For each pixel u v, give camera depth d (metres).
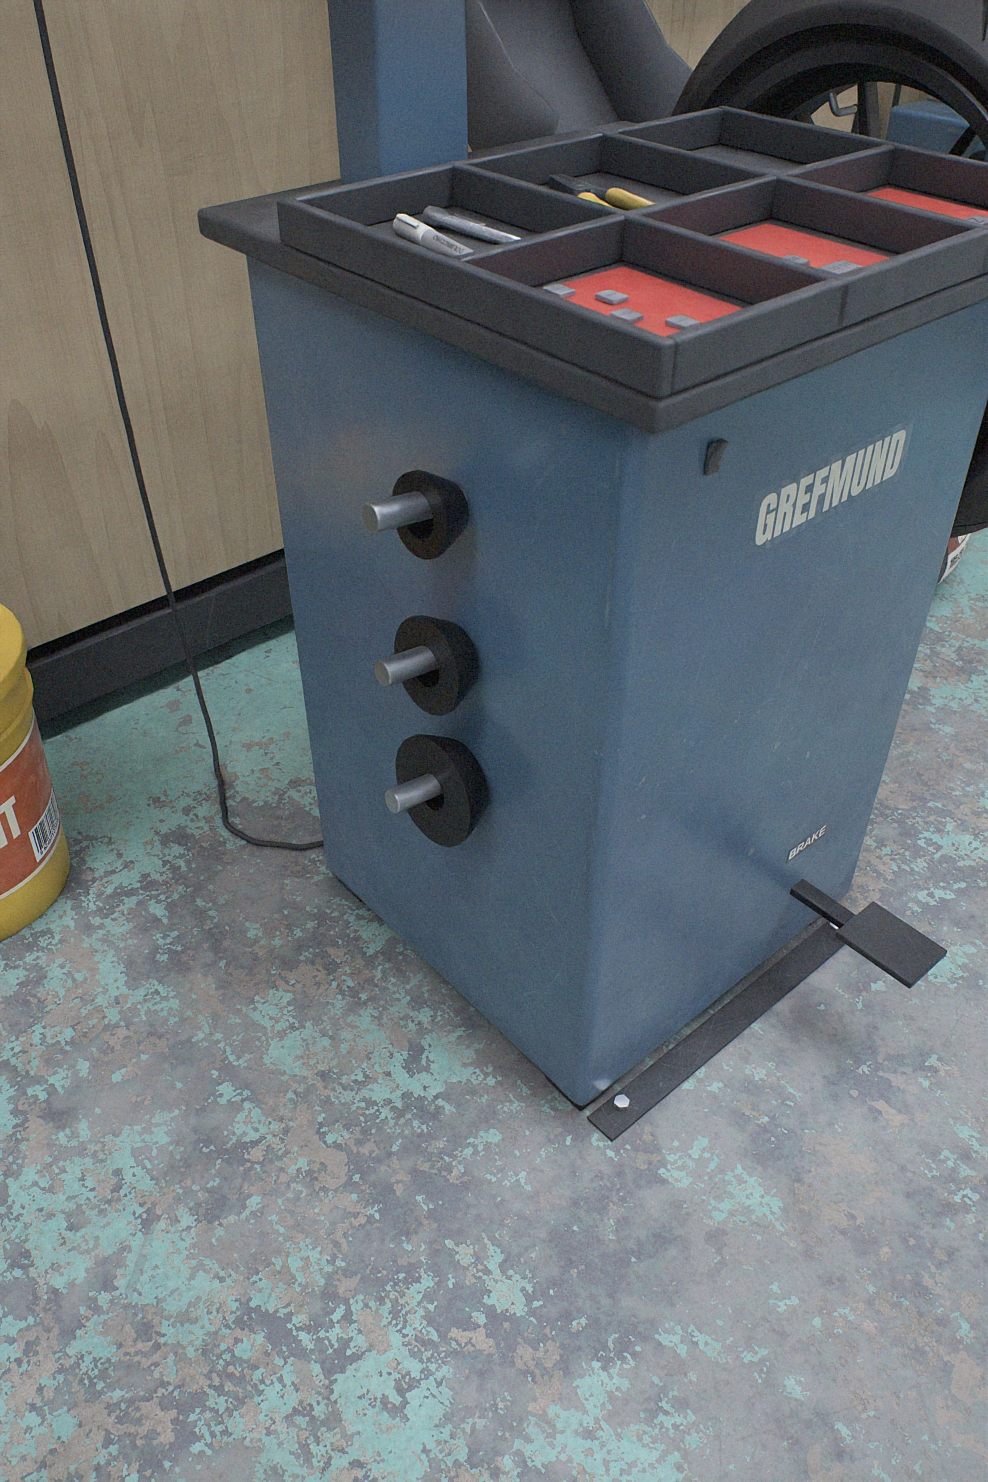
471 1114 1.297
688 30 1.929
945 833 1.643
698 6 1.918
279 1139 1.272
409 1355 1.095
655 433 0.712
